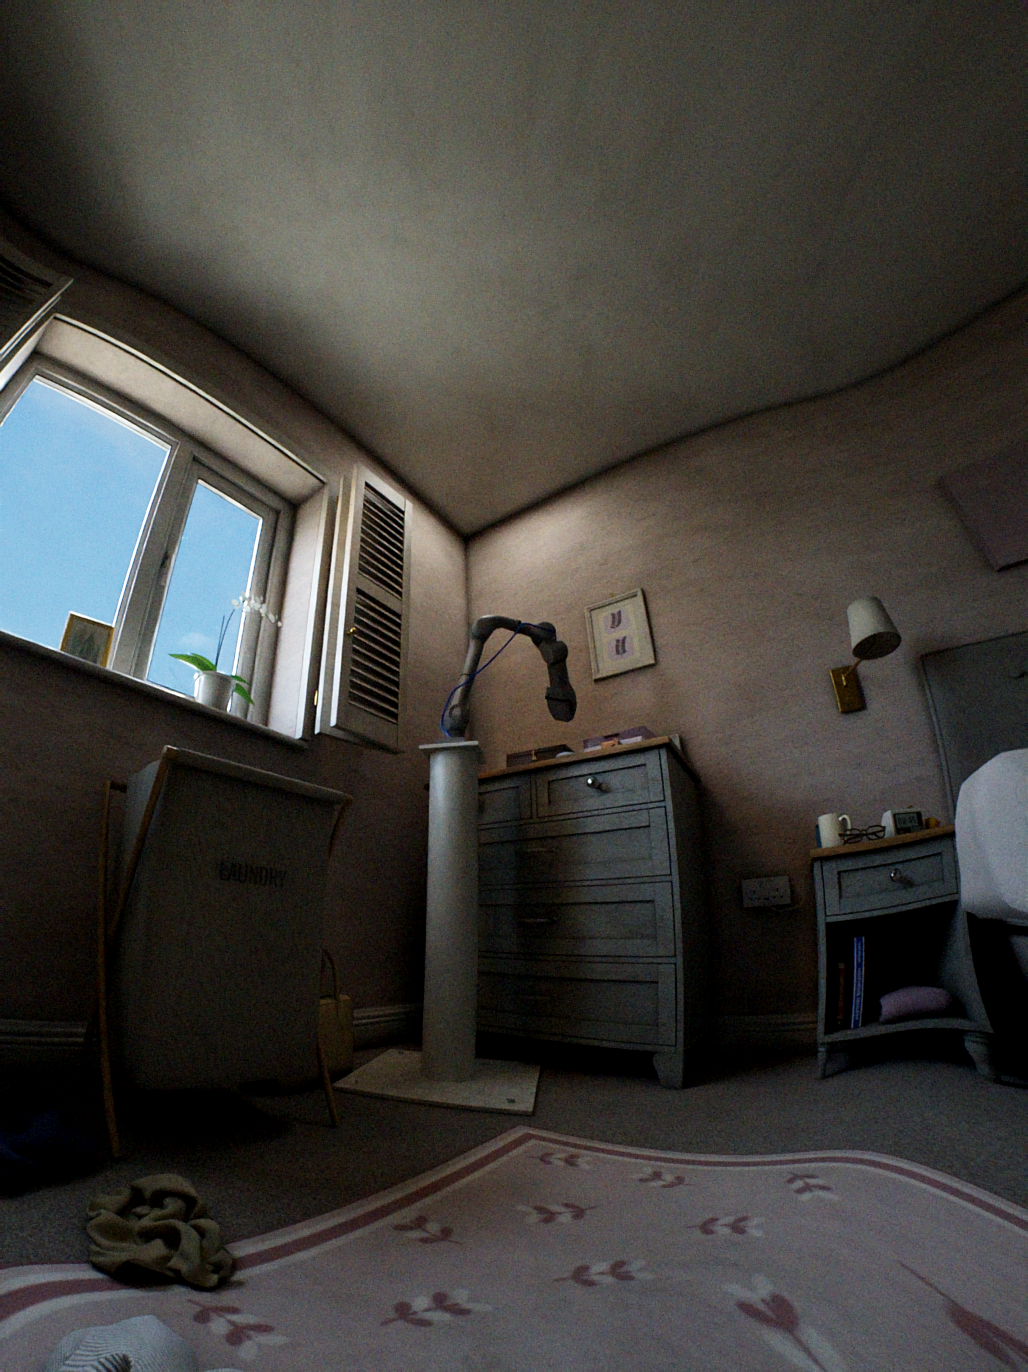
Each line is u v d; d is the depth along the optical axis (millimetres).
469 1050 1235
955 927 761
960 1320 291
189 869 834
